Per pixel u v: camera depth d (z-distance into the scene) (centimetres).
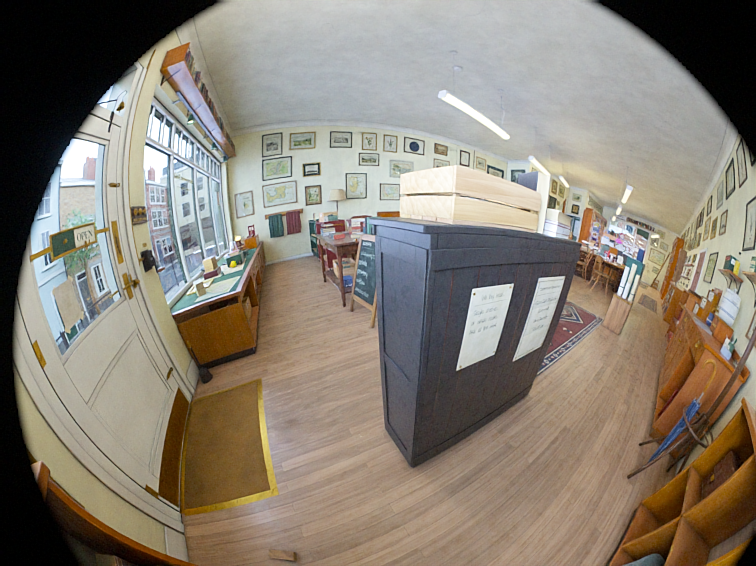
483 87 184.5
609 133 170.1
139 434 54.3
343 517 82.7
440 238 47.6
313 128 332.0
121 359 52.9
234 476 88.2
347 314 243.8
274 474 95.5
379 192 512.2
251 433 113.8
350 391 150.8
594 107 122.5
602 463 95.8
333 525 78.7
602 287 443.1
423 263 50.5
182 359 126.3
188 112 63.7
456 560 66.8
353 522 81.2
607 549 51.6
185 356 132.7
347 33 65.0
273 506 80.8
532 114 232.7
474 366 84.2
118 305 51.7
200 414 117.0
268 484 89.7
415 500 92.2
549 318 103.5
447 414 93.6
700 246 162.8
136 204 51.9
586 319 263.4
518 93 175.2
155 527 33.1
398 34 75.4
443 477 102.4
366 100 255.8
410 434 91.8
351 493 93.4
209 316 140.7
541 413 134.8
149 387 75.7
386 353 90.0
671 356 130.9
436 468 106.8
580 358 186.8
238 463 95.4
